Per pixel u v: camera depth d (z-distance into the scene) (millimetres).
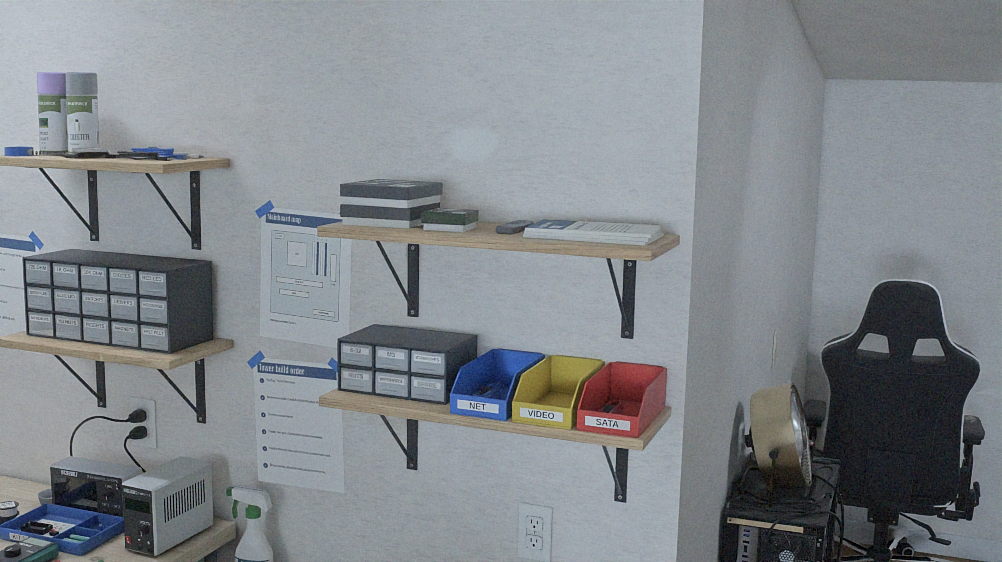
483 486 2176
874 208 4266
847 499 3828
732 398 2567
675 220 1955
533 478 2133
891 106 4187
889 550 4029
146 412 2455
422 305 2167
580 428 1850
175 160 2189
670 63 1917
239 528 2416
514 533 2167
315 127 2196
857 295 4338
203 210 2326
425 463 2217
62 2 2384
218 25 2245
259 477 2374
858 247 4310
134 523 2200
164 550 2213
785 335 3590
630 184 1976
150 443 2467
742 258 2540
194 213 2330
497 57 2033
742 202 2473
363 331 2118
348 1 2128
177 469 2284
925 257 4223
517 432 1889
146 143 2355
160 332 2207
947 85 4100
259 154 2254
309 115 2197
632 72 1944
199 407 2402
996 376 4190
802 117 3570
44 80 2293
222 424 2391
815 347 4427
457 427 2178
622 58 1947
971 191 4126
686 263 1960
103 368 2487
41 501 2447
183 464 2315
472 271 2116
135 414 2429
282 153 2233
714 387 2306
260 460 2367
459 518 2207
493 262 2097
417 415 1956
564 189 2023
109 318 2248
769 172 2881
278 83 2213
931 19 3123
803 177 3749
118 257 2332
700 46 1894
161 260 2303
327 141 2191
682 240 1956
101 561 2150
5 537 2256
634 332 2014
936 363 3501
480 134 2066
